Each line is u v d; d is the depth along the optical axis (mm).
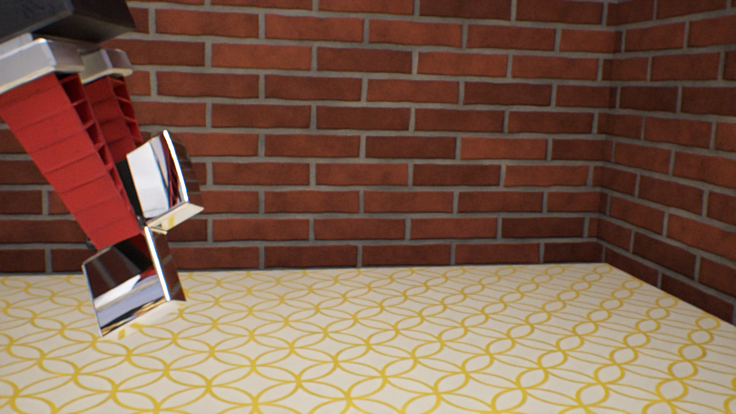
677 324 1095
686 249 1299
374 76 1468
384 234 1537
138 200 308
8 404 760
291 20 1416
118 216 277
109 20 284
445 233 1563
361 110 1477
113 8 293
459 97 1511
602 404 805
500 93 1527
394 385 839
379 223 1530
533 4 1504
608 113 1577
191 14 1379
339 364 897
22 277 1241
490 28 1496
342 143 1482
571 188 1600
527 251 1608
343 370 878
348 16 1436
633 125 1476
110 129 305
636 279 1356
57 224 1405
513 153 1558
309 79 1445
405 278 1312
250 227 1479
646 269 1429
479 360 925
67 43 265
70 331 984
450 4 1470
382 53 1463
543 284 1300
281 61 1427
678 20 1322
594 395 828
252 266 1495
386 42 1460
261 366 883
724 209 1196
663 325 1089
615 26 1547
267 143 1453
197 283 1238
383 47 1461
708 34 1236
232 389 814
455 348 965
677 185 1326
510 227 1589
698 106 1264
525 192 1580
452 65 1495
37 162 265
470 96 1515
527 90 1537
